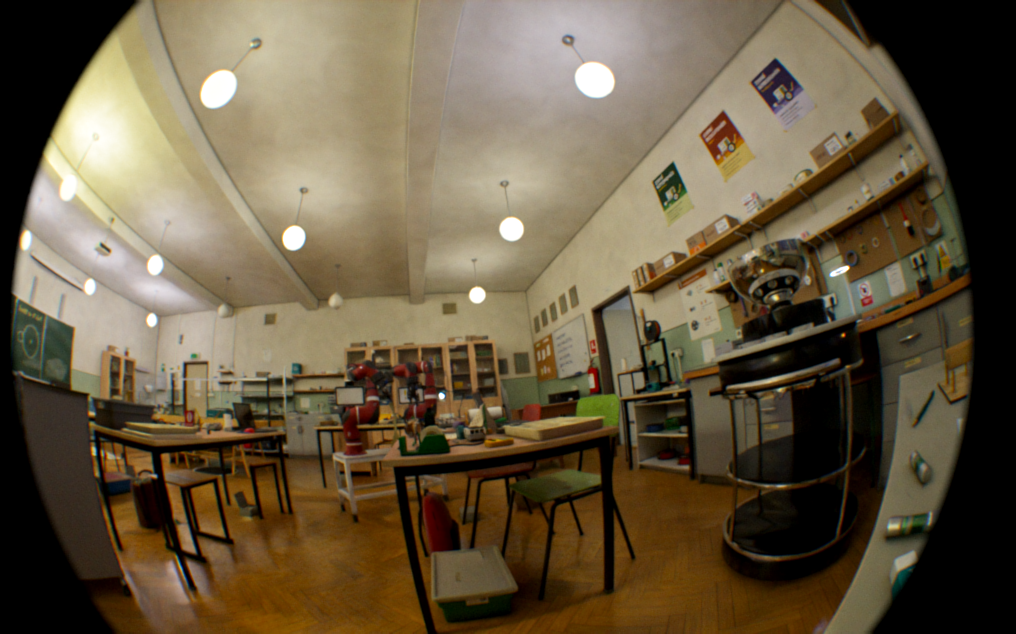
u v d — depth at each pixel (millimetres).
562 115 2473
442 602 833
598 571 1088
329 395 5706
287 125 1987
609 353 4456
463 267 5753
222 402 5109
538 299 6659
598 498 2137
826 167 888
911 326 343
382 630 728
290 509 1945
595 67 1356
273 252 3786
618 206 3703
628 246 3619
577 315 5065
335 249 4393
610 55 1727
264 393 5465
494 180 3436
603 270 4230
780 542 563
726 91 1631
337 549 1433
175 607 325
